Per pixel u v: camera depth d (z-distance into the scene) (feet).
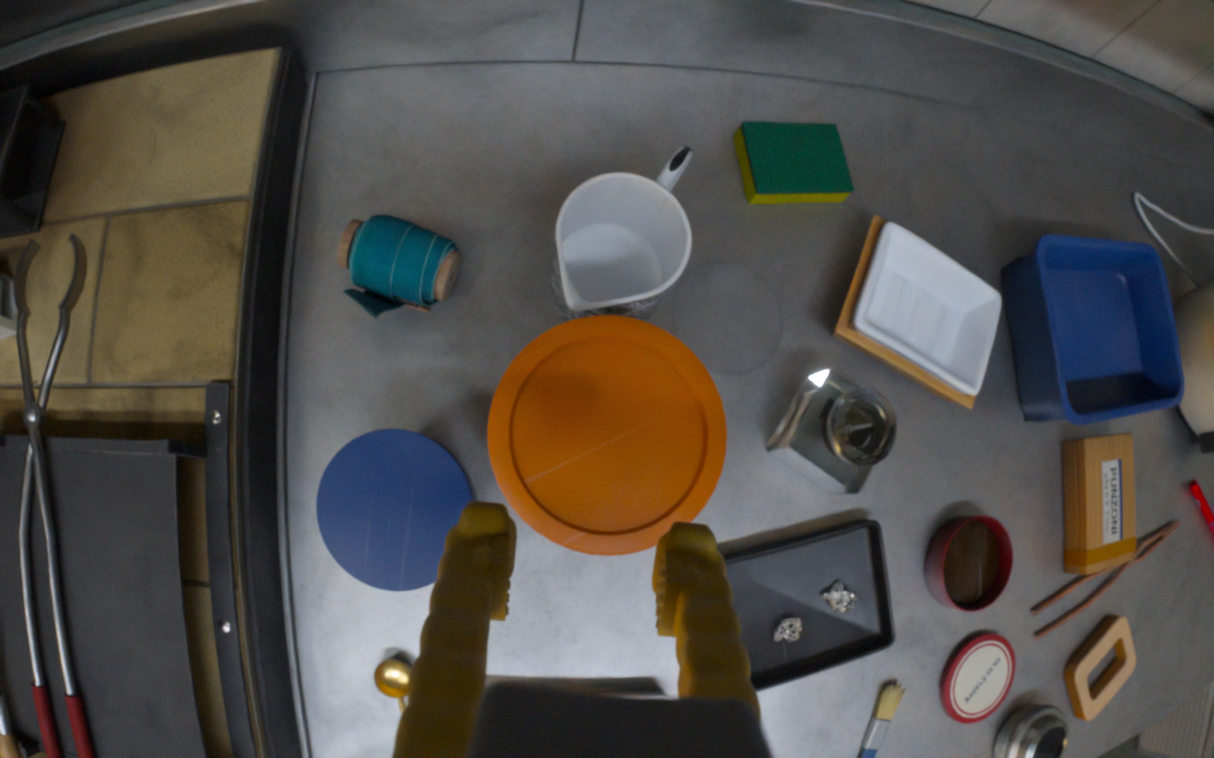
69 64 1.225
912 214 1.675
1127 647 1.474
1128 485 1.511
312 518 1.365
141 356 1.171
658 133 1.622
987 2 1.367
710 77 1.673
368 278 1.348
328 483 1.113
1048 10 1.339
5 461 0.969
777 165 1.560
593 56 1.611
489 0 1.362
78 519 0.979
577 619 1.395
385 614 1.347
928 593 1.494
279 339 1.425
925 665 1.460
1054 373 1.450
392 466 1.133
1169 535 1.626
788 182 1.555
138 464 1.019
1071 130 1.831
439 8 1.370
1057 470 1.601
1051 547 1.559
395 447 1.140
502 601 0.616
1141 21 1.262
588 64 1.638
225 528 1.121
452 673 0.428
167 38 1.264
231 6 1.220
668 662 1.399
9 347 1.121
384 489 1.124
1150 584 1.585
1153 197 1.870
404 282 1.347
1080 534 1.496
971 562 1.478
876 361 1.583
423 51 1.529
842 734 1.406
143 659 0.951
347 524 1.105
